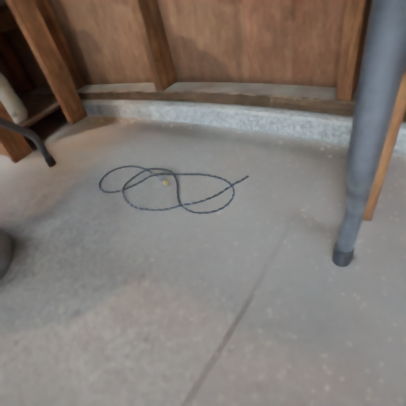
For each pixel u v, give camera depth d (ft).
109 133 3.294
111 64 3.626
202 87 2.857
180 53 2.905
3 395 1.219
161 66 2.919
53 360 1.307
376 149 0.595
